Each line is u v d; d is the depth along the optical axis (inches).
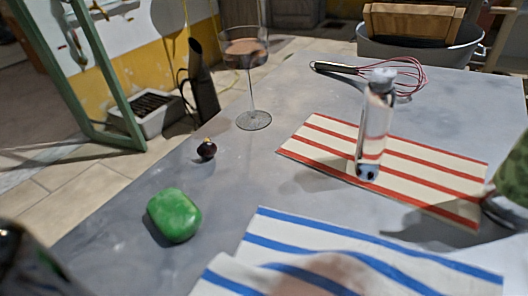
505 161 12.86
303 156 18.81
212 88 73.31
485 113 21.05
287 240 14.09
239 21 107.92
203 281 12.53
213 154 19.19
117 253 14.36
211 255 13.84
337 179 17.08
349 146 19.27
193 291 12.40
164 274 13.27
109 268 13.75
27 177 70.29
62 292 8.79
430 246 13.27
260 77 103.98
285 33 141.76
